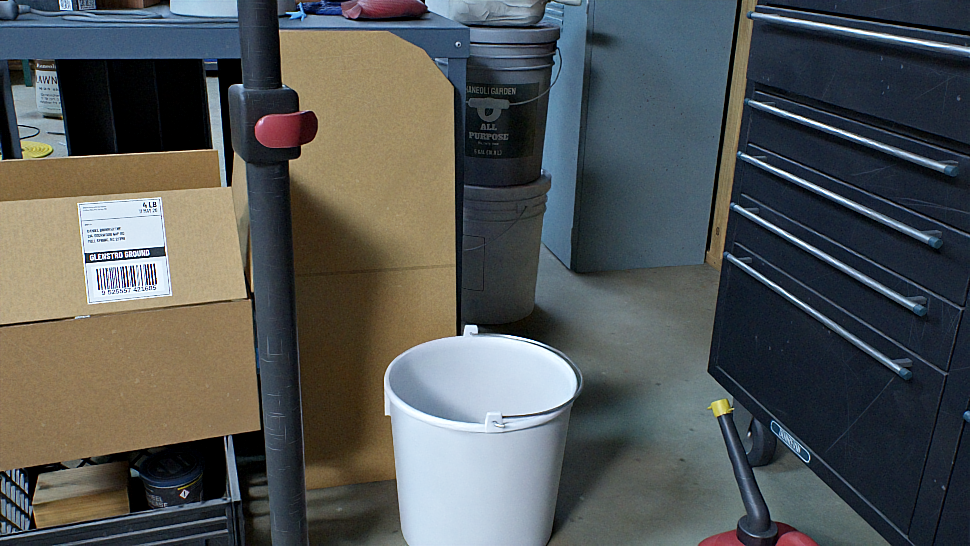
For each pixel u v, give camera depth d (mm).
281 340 604
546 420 1299
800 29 1329
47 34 1308
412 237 1520
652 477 1655
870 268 1245
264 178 562
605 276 2636
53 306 1087
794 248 1418
